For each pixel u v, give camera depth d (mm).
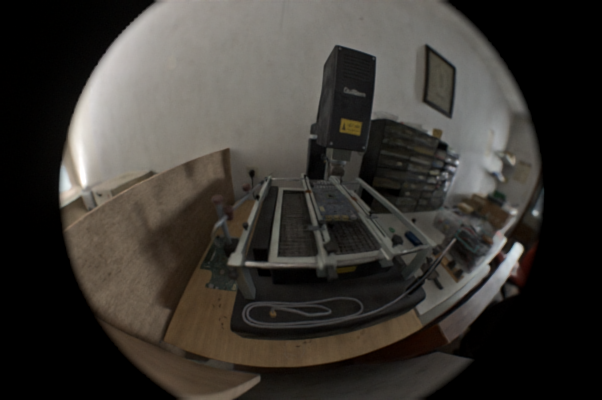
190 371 63
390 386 79
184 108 601
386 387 81
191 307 255
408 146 637
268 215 362
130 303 111
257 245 261
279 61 562
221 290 336
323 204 363
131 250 159
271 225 340
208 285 338
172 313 223
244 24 416
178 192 347
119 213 141
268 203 420
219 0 280
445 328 160
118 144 565
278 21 432
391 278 296
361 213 327
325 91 285
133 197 180
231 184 815
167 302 222
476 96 591
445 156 697
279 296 257
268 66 570
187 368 69
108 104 379
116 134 523
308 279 282
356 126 271
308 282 289
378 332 240
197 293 302
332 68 222
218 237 547
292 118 719
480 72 445
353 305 239
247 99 644
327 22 448
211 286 334
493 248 408
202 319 236
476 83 522
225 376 91
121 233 141
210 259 431
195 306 262
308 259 257
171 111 588
